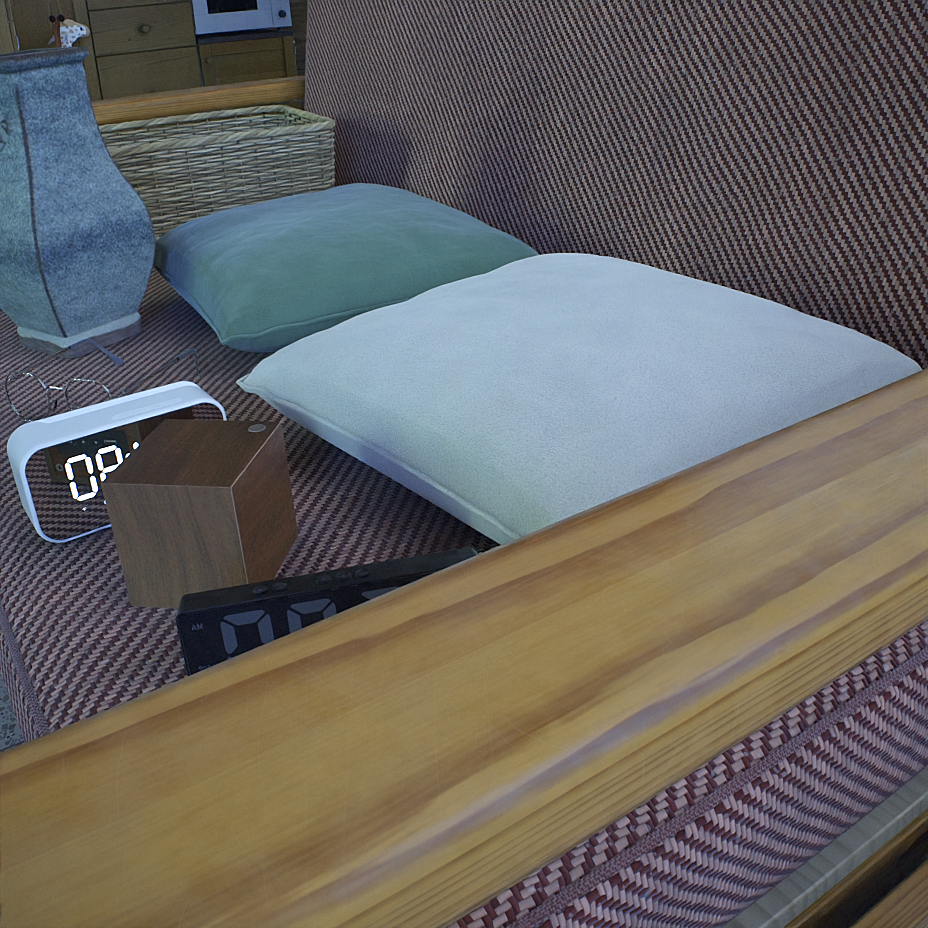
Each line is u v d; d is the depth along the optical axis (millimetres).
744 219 918
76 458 634
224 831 195
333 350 704
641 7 987
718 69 917
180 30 4433
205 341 1009
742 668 240
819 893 535
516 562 278
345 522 660
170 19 4389
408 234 964
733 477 318
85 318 977
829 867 538
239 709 227
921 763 558
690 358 621
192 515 544
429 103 1345
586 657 239
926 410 358
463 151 1292
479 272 971
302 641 250
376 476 719
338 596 486
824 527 288
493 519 551
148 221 996
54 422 648
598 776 216
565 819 214
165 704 230
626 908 415
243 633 483
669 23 959
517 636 247
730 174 924
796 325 686
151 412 656
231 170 1285
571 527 294
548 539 289
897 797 581
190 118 1480
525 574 272
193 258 987
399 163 1435
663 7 962
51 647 553
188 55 4496
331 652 245
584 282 735
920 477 313
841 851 547
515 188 1208
